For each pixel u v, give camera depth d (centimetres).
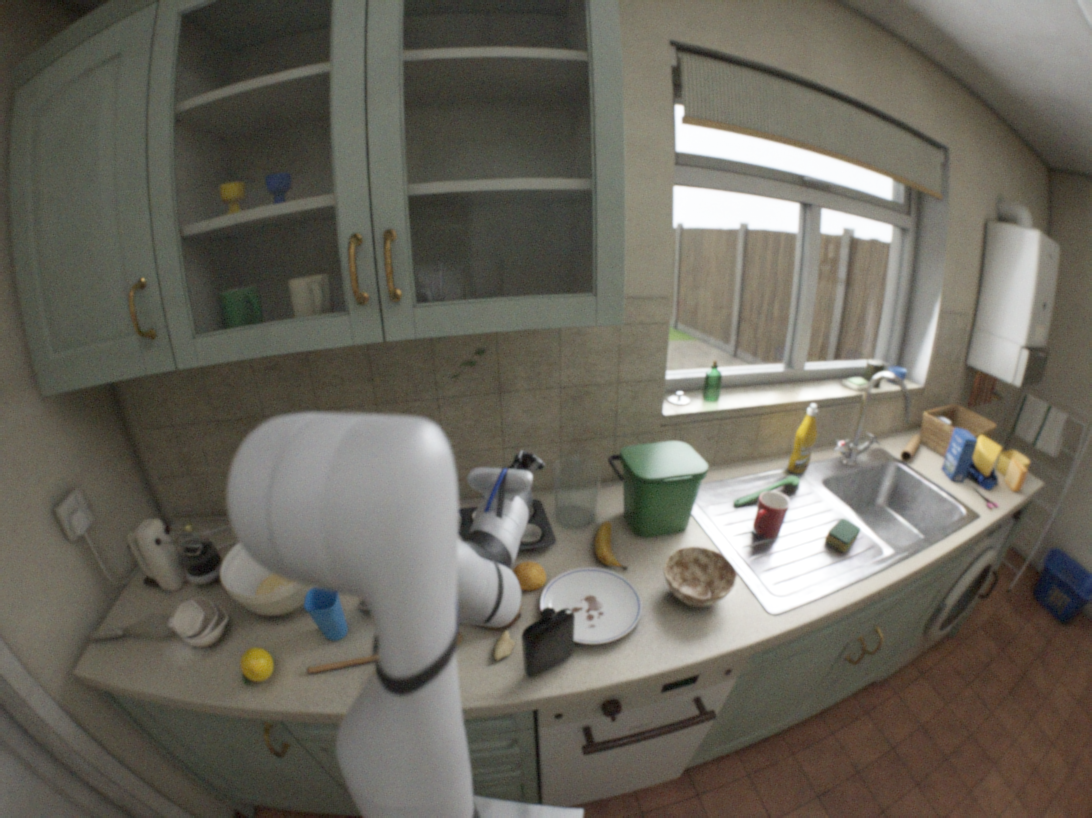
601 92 55.1
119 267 51.0
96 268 49.2
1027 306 96.9
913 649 118.4
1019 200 107.4
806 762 102.6
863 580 75.6
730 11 73.3
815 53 79.1
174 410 90.2
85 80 34.0
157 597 73.4
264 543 16.6
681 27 74.9
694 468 92.0
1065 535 121.7
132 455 90.8
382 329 65.0
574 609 78.3
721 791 101.1
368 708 19.6
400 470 16.9
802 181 111.3
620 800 104.0
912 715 103.4
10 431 46.6
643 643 70.4
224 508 103.5
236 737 63.6
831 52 79.0
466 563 34.0
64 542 59.5
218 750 65.9
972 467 104.9
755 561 87.6
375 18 44.8
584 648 70.4
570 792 90.4
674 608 77.5
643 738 69.0
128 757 55.2
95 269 49.2
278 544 16.5
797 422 125.0
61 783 38.5
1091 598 82.1
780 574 82.7
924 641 119.4
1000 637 115.2
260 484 16.7
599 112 56.4
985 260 114.1
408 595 17.1
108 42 32.1
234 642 66.7
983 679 101.1
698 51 80.7
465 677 65.1
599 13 49.3
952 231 108.2
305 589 72.6
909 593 86.3
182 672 57.2
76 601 58.8
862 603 72.3
